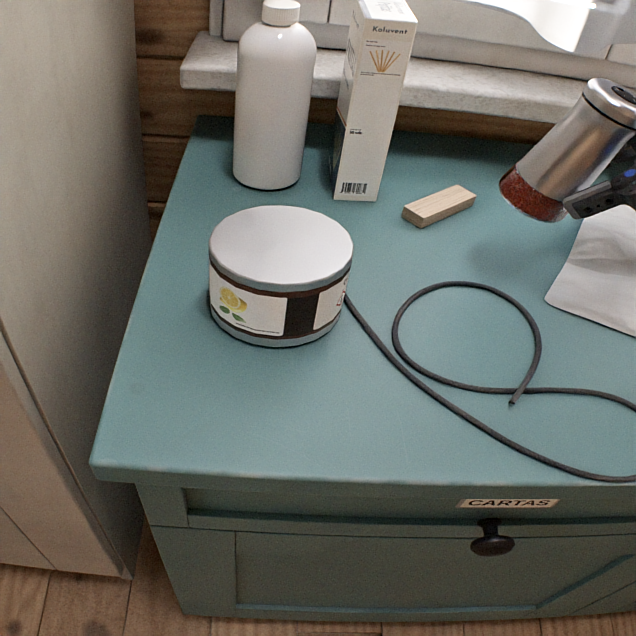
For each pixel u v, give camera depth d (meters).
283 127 0.564
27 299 0.448
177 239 0.559
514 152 0.733
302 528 0.520
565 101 0.619
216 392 0.445
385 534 0.532
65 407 0.558
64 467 0.569
